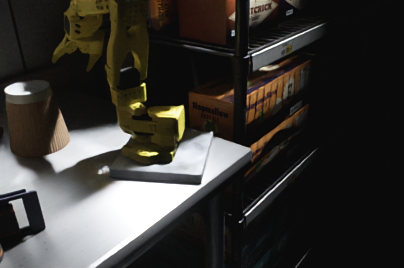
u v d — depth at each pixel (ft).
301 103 3.664
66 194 1.950
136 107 2.117
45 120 2.237
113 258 1.600
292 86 3.407
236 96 2.508
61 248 1.620
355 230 5.864
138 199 1.902
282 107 3.362
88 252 1.597
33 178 2.082
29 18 2.937
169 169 2.028
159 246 4.062
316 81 3.841
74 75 3.380
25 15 2.908
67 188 1.995
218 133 2.910
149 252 4.958
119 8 1.802
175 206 1.858
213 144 2.367
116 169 2.043
